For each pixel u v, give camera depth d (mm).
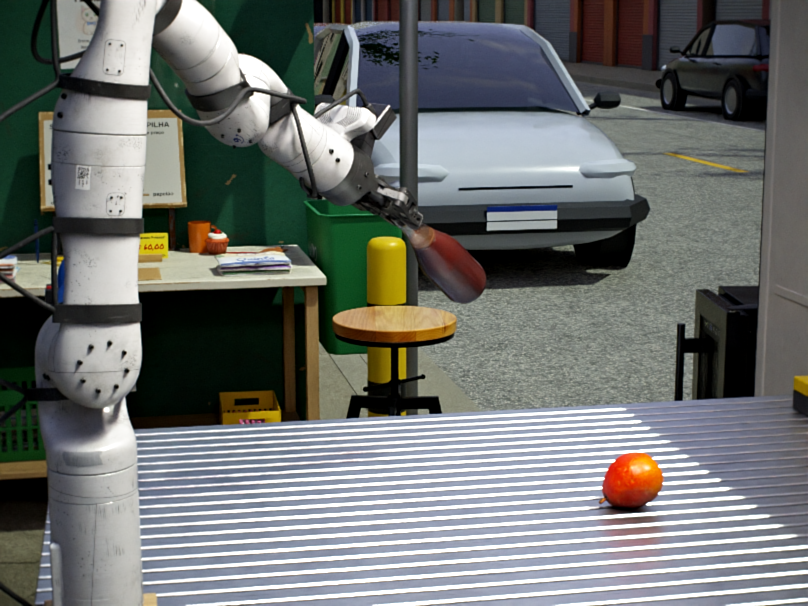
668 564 1710
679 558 1736
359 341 3548
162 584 1661
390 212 1857
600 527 1836
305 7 4784
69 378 1419
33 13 4613
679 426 2290
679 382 3548
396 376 3683
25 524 4425
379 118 1817
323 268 4483
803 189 2722
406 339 3518
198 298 4894
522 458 2127
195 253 4718
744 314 3264
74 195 1399
